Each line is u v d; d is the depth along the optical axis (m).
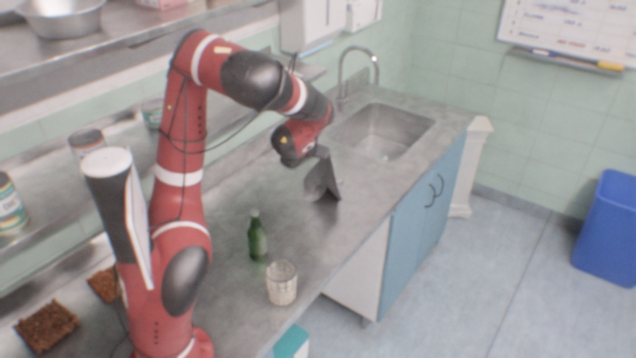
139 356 1.026
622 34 2.208
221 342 1.176
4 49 0.874
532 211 2.962
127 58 1.258
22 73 0.803
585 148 2.582
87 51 0.886
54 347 1.160
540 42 2.438
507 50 2.571
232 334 1.196
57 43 0.904
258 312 1.253
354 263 2.050
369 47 2.403
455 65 2.793
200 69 0.854
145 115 1.252
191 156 0.988
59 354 1.144
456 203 2.921
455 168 2.349
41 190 1.038
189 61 0.859
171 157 0.978
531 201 2.938
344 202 1.647
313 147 1.367
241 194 1.679
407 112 2.234
